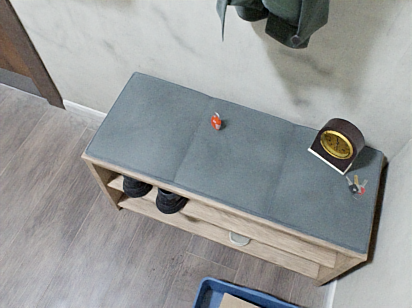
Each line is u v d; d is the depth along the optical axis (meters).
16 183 1.403
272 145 1.017
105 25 1.044
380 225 1.006
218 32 0.916
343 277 1.172
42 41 1.223
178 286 1.254
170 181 0.959
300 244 1.104
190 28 0.938
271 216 0.925
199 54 1.007
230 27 0.889
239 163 0.989
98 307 1.211
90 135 1.518
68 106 1.533
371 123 0.997
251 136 1.030
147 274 1.268
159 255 1.300
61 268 1.264
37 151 1.472
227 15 0.862
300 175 0.975
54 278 1.248
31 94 1.596
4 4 1.101
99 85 1.332
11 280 1.238
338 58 0.853
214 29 0.912
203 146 1.005
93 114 1.514
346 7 0.739
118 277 1.259
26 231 1.319
